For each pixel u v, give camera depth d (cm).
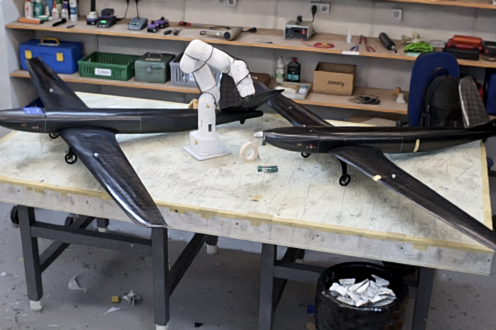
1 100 569.1
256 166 348.1
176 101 587.6
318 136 328.2
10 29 553.5
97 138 340.9
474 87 394.9
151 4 561.1
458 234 291.4
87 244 354.1
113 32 526.1
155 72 538.6
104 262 426.8
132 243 347.0
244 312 385.0
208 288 404.8
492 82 484.0
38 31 591.2
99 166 309.6
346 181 328.4
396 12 518.0
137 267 422.8
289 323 376.9
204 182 330.4
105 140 343.3
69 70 556.1
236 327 372.7
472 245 283.3
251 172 341.7
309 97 520.2
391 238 289.0
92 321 373.8
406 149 352.6
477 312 388.6
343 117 561.3
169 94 586.6
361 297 285.0
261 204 311.8
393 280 305.9
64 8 555.4
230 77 404.2
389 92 536.0
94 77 550.0
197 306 388.9
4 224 465.0
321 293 293.2
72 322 372.4
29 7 559.9
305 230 297.8
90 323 372.2
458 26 515.8
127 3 558.2
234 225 305.5
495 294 404.8
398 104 511.5
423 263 289.6
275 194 321.0
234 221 304.8
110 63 573.2
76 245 443.7
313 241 298.8
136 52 579.1
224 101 393.6
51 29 536.1
